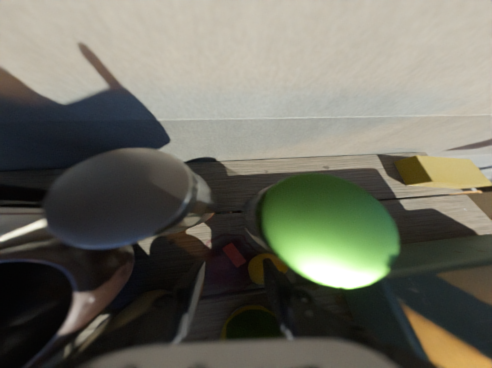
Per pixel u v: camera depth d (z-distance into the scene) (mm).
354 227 53
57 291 97
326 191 60
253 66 73
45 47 59
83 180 56
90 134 118
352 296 117
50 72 68
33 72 68
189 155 176
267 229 51
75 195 53
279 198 57
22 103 84
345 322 52
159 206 52
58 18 51
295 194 58
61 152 144
